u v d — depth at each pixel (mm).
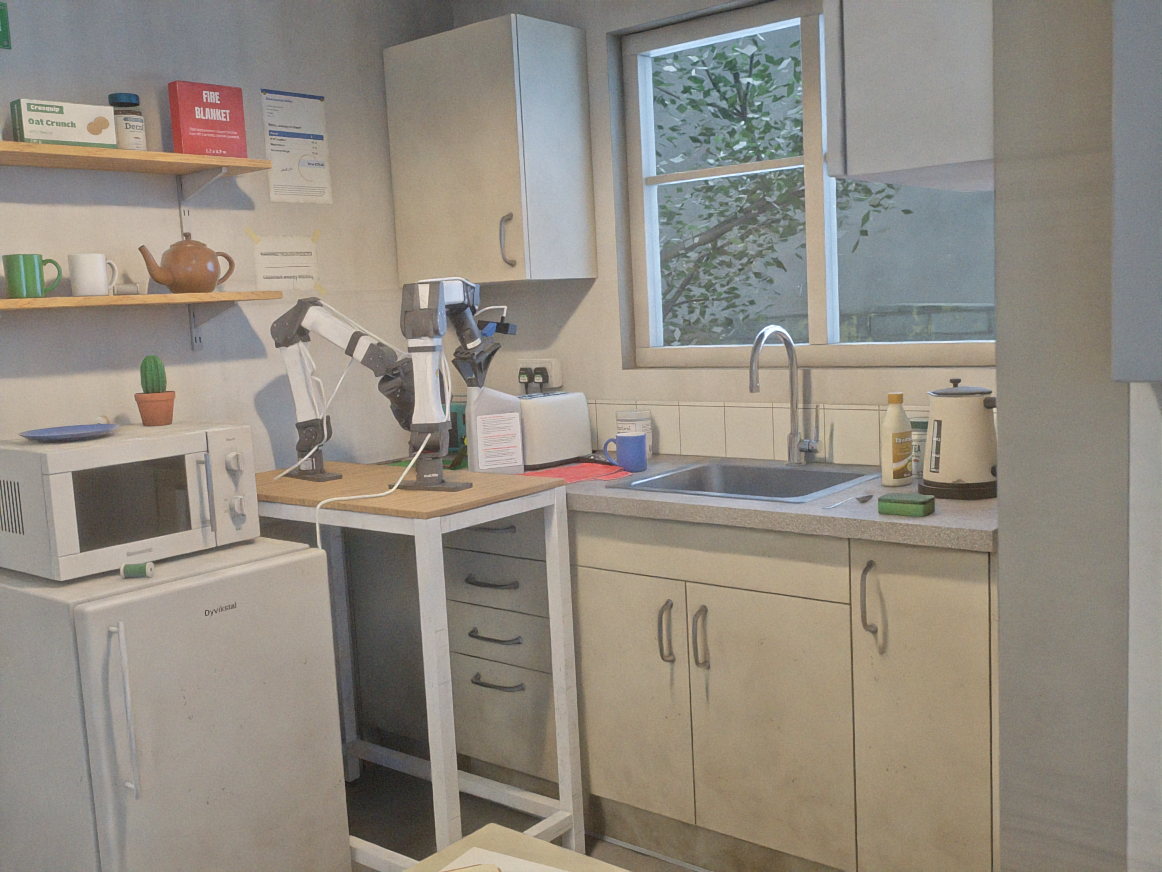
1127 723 882
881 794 2283
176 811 2227
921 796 2227
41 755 2266
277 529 3123
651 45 3180
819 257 2933
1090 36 838
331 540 3175
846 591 2277
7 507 2329
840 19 974
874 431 2818
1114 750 890
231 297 2737
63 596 2154
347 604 3319
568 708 2693
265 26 3036
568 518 2729
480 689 3004
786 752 2415
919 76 933
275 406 3104
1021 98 874
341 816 2543
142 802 2171
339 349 3264
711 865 2665
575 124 3215
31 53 2569
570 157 3203
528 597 2848
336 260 3244
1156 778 873
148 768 2178
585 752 2789
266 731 2381
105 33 2700
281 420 3120
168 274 2698
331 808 2520
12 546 2337
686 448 3187
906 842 2261
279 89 3077
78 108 2459
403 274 3393
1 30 2514
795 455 2872
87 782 2154
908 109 942
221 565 2360
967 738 2151
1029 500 908
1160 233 742
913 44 932
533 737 2899
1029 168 877
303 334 2863
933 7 918
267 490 2710
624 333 3308
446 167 3223
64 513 2218
